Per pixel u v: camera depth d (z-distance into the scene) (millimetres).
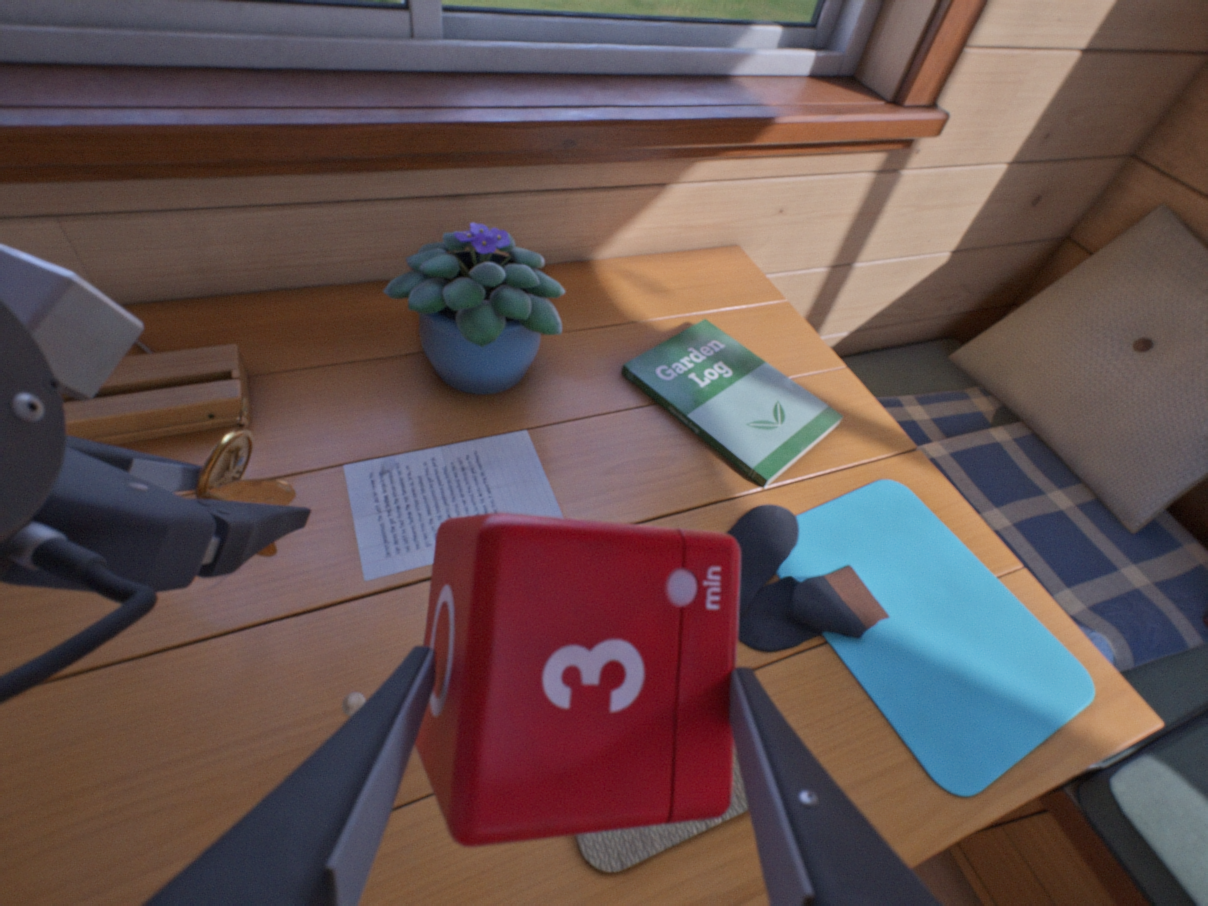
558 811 116
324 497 560
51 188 578
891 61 846
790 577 572
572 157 729
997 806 476
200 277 688
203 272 685
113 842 384
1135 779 805
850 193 963
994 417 1222
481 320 570
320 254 718
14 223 588
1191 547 1063
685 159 806
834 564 594
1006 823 963
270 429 599
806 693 510
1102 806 801
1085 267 1172
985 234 1174
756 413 694
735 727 127
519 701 115
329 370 659
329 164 636
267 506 271
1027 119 989
